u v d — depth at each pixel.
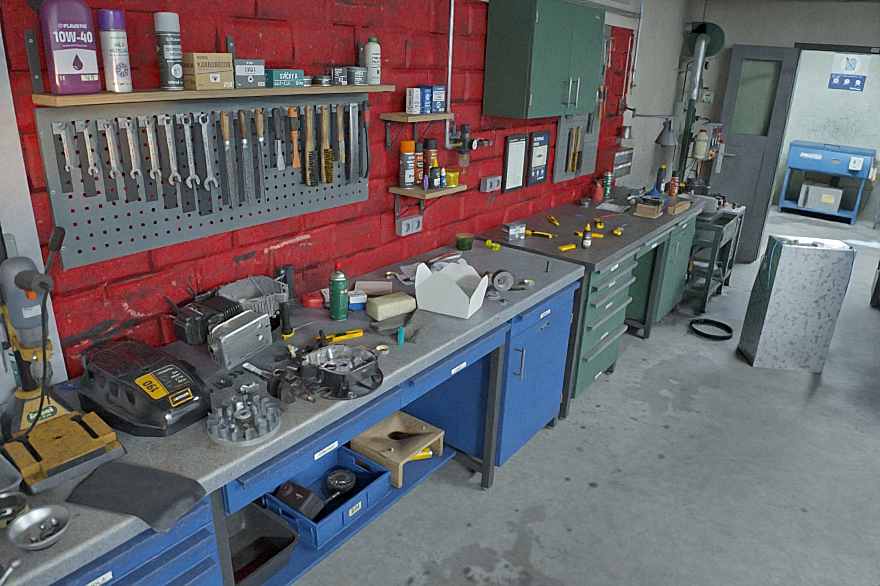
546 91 2.976
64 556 1.091
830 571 2.260
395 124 2.554
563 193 4.048
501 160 3.314
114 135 1.613
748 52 5.398
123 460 1.360
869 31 4.930
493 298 2.376
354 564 2.246
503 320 2.285
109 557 1.158
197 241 1.934
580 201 3.980
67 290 1.637
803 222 7.777
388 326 2.054
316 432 1.593
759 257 6.193
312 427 1.566
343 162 2.270
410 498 2.605
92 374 1.572
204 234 1.920
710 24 5.061
